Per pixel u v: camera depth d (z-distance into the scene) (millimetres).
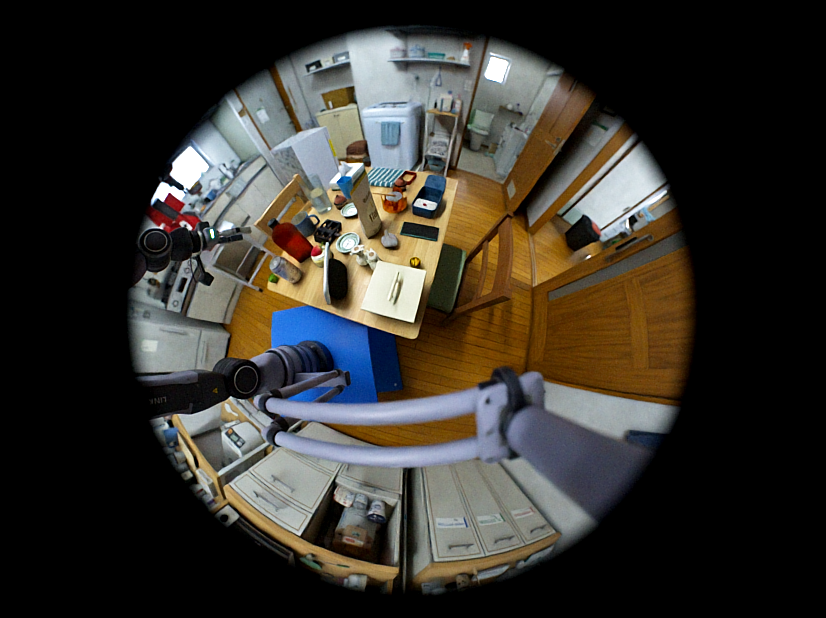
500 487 508
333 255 492
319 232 502
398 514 344
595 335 514
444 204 564
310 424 806
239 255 1014
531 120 959
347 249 488
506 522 244
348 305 452
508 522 241
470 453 74
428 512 358
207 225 111
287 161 743
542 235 1444
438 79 481
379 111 737
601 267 508
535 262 1326
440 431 959
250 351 1027
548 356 863
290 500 226
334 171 1129
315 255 433
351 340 551
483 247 644
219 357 869
